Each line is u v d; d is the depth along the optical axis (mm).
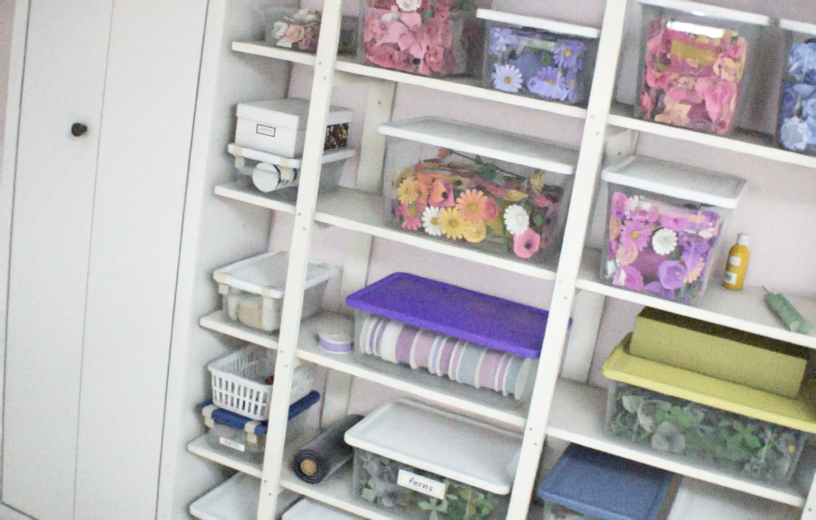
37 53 2500
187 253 2391
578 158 2156
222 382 2445
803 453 2130
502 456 2320
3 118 3021
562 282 2034
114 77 2411
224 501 2582
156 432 2510
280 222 2672
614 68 1934
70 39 2451
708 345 2069
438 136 2151
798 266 2162
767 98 2142
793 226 2156
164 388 2479
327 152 2433
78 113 2471
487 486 2177
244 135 2322
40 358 2638
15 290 2641
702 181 2040
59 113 2496
